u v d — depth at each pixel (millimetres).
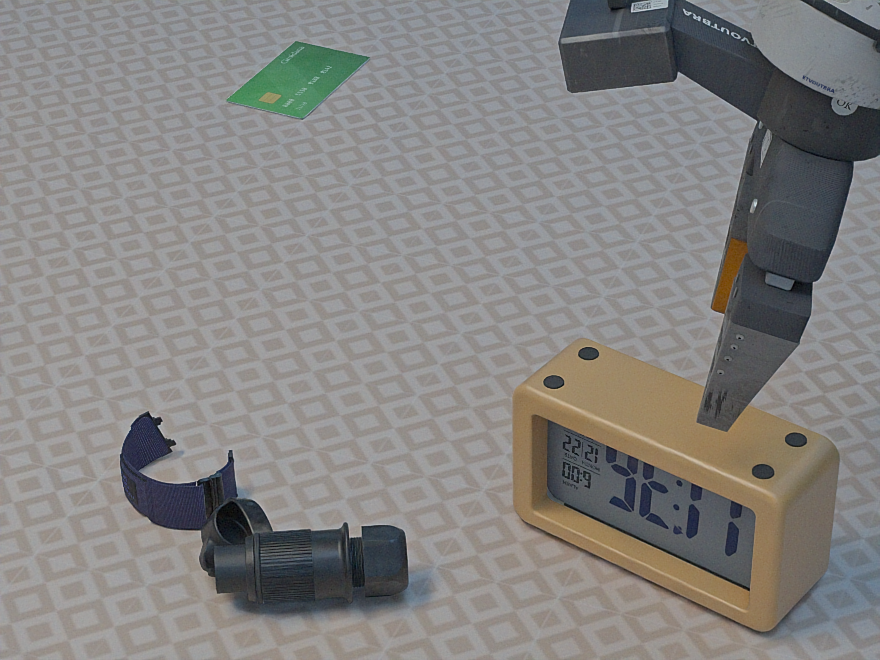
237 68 1327
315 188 1207
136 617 918
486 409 1034
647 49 801
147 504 964
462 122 1264
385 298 1114
